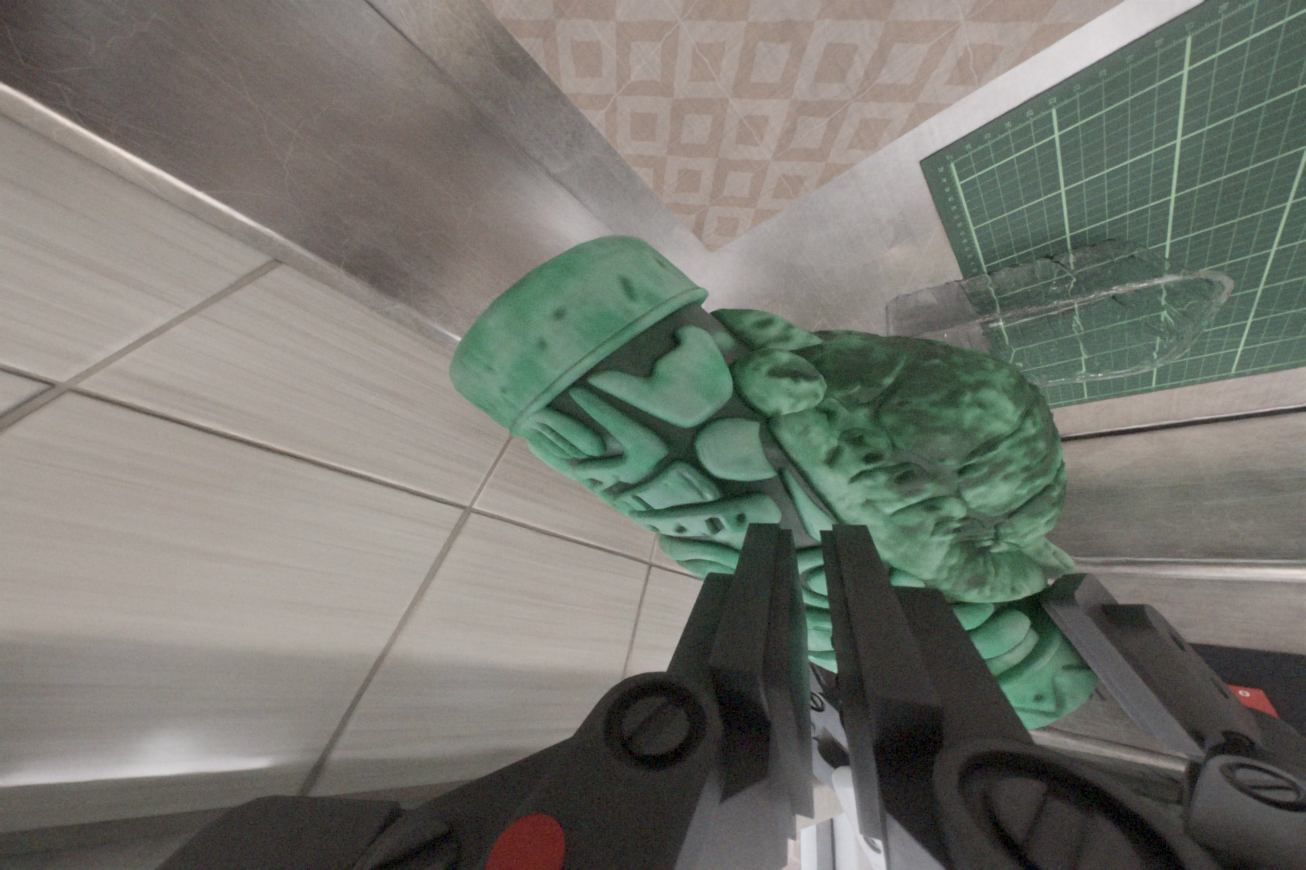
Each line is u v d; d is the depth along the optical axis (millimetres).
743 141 284
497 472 235
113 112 147
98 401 137
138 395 144
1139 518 456
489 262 252
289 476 167
